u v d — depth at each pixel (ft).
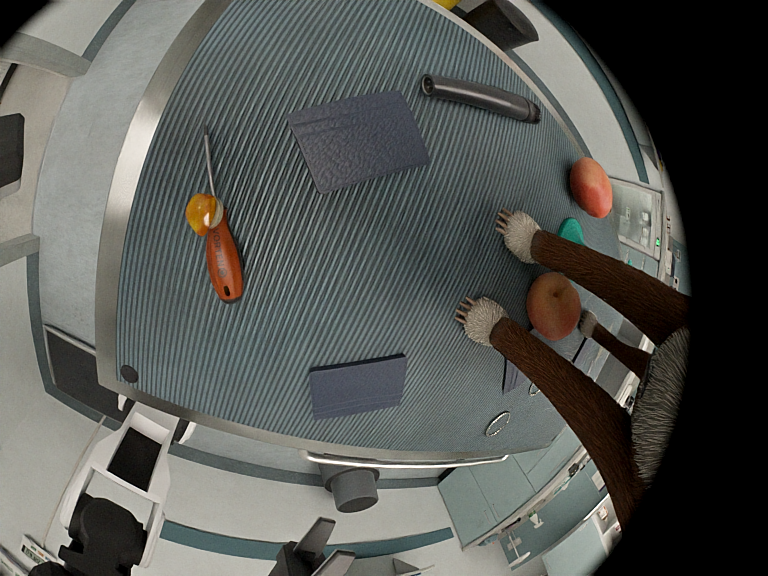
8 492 1.390
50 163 2.453
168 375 0.822
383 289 0.738
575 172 0.475
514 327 0.624
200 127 0.531
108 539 0.654
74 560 0.397
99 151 2.593
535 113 0.394
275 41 0.429
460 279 0.736
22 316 2.927
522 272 0.735
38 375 3.624
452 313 0.783
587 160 0.386
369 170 0.580
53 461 2.777
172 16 1.663
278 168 0.594
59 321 3.632
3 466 1.708
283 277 0.710
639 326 0.177
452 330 0.810
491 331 0.686
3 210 2.508
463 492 4.930
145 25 1.640
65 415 3.837
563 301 0.560
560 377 0.400
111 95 2.211
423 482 6.029
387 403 0.899
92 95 2.112
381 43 0.428
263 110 0.526
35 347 3.455
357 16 0.379
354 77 0.488
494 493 3.979
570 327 0.553
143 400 0.885
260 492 4.617
